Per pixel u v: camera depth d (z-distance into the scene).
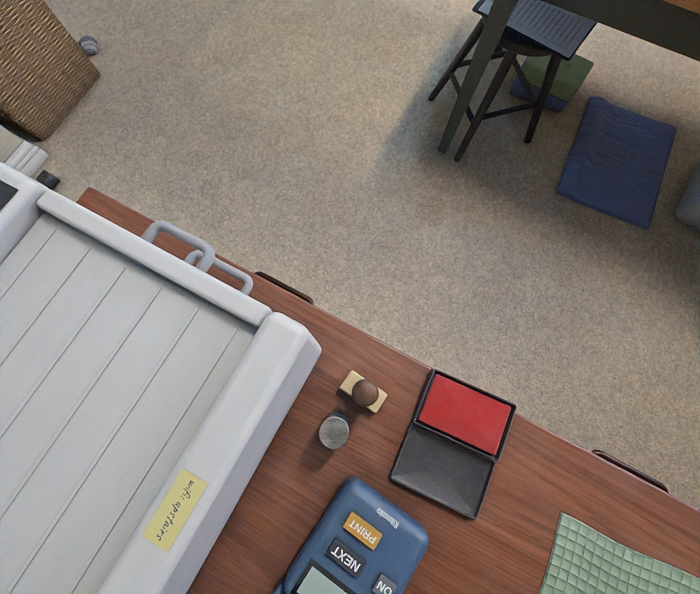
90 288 0.315
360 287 1.293
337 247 1.330
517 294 1.287
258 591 0.400
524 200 1.378
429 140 1.443
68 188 1.389
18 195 0.312
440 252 1.326
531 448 0.437
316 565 0.369
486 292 1.288
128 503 0.274
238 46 1.558
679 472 1.144
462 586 0.402
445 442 0.436
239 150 1.431
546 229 1.348
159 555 0.244
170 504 0.251
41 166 1.413
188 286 0.303
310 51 1.551
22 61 1.248
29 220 0.327
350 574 0.368
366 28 1.582
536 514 0.419
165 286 0.316
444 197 1.381
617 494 0.424
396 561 0.371
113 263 0.321
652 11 0.746
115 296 0.314
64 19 1.594
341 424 0.388
